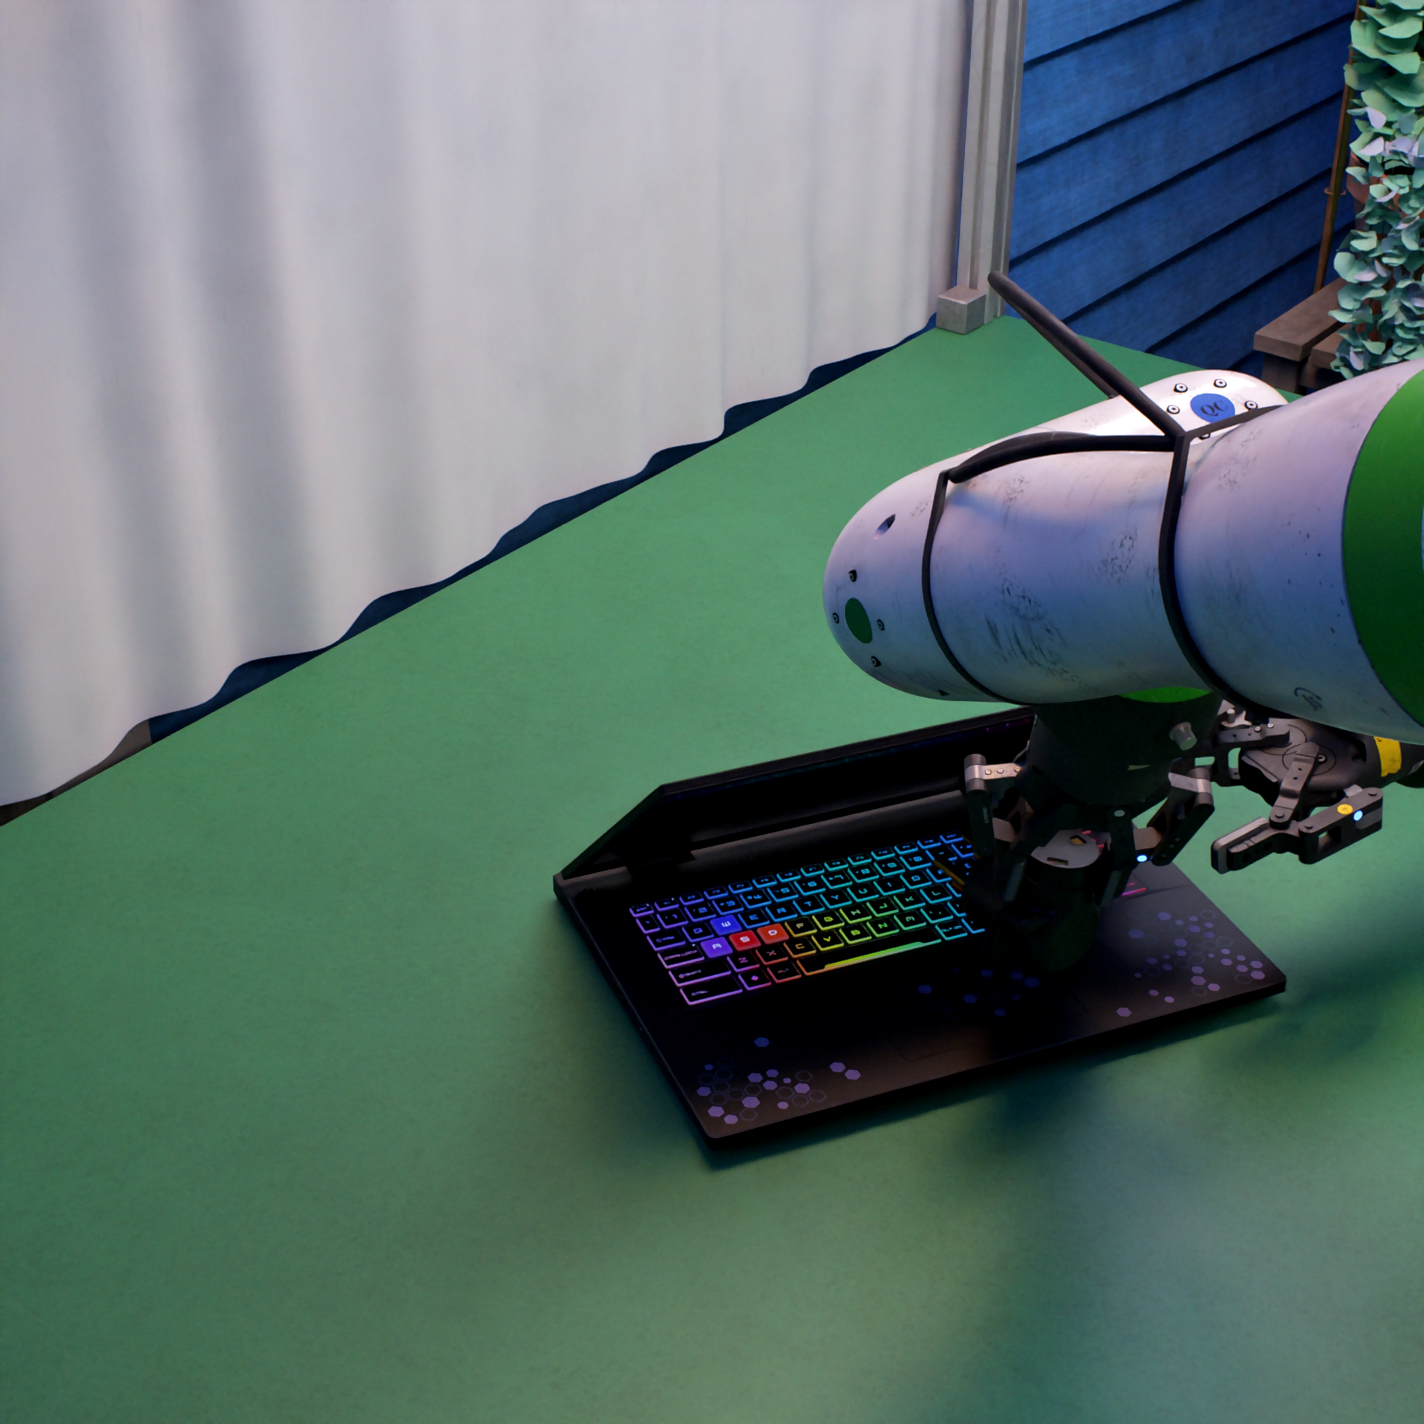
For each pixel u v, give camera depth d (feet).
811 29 6.581
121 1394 3.579
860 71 6.850
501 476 6.153
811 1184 4.012
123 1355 3.650
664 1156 4.073
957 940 4.532
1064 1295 3.779
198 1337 3.687
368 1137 4.112
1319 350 8.350
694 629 5.773
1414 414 2.087
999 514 2.810
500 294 5.917
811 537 6.230
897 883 4.697
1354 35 7.804
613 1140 4.109
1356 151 7.849
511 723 5.370
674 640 5.723
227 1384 3.600
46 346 4.734
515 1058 4.308
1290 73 10.007
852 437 6.815
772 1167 4.049
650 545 6.183
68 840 4.934
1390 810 5.063
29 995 4.462
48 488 4.842
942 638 2.930
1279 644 2.262
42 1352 3.653
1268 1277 3.814
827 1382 3.613
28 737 5.005
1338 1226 3.920
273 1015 4.415
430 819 5.014
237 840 4.939
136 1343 3.673
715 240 6.485
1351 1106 4.194
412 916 4.700
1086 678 2.769
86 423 4.924
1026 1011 4.334
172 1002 4.447
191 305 5.074
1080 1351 3.671
